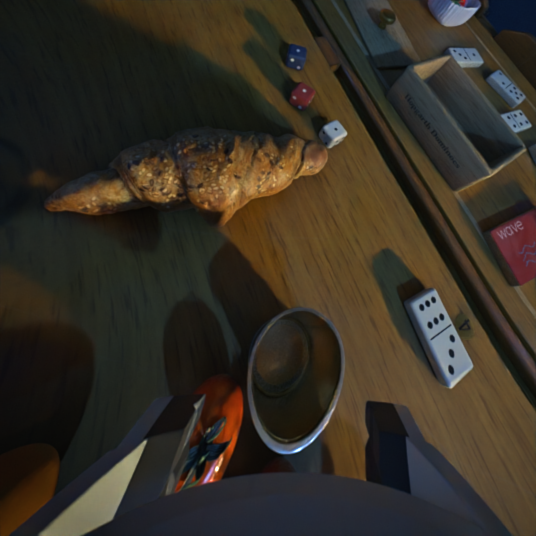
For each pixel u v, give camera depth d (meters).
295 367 0.185
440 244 0.274
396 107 0.315
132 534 0.063
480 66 0.416
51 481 0.137
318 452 0.175
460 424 0.205
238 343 0.182
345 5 0.377
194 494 0.066
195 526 0.062
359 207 0.251
